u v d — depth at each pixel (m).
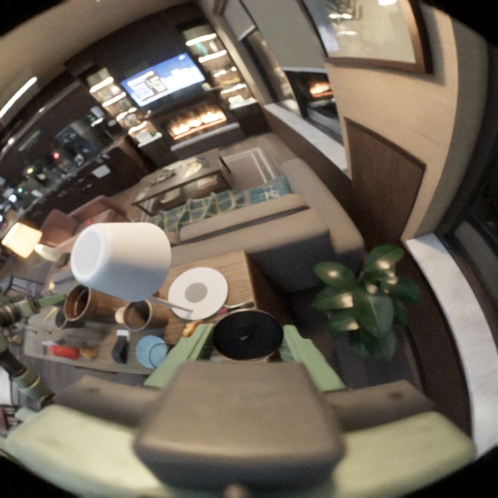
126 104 2.265
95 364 0.564
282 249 0.736
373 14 0.132
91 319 0.554
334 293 0.617
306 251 0.770
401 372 0.813
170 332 0.558
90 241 0.316
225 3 0.641
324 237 0.705
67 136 2.197
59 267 1.574
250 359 0.130
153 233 0.374
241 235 0.776
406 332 0.928
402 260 0.816
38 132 2.290
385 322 0.437
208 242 0.812
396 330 0.976
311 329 1.174
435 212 0.536
